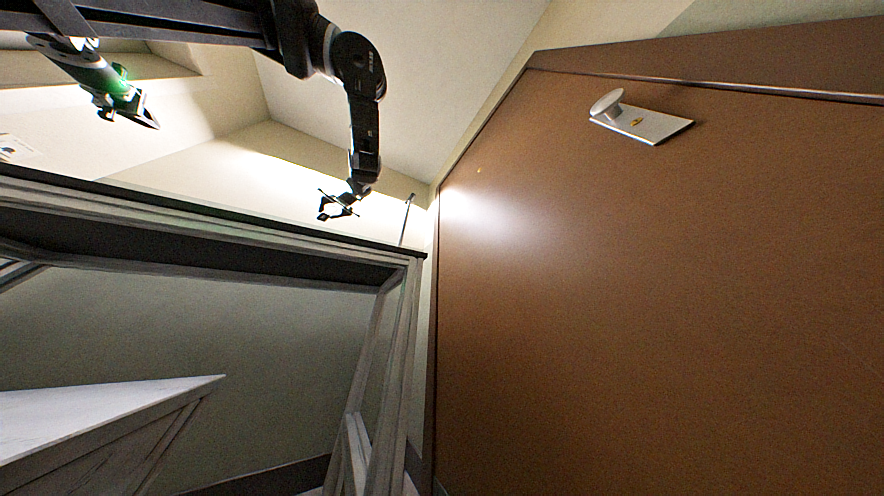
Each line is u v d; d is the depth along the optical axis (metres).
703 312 0.202
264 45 0.279
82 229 0.375
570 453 0.255
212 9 0.204
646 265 0.255
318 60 0.329
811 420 0.142
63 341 0.455
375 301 0.824
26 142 0.522
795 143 0.190
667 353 0.213
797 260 0.168
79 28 0.136
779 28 0.220
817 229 0.165
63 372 0.432
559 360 0.307
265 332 0.642
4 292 0.456
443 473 0.434
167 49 0.768
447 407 0.502
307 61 0.314
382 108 1.298
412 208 1.544
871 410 0.128
